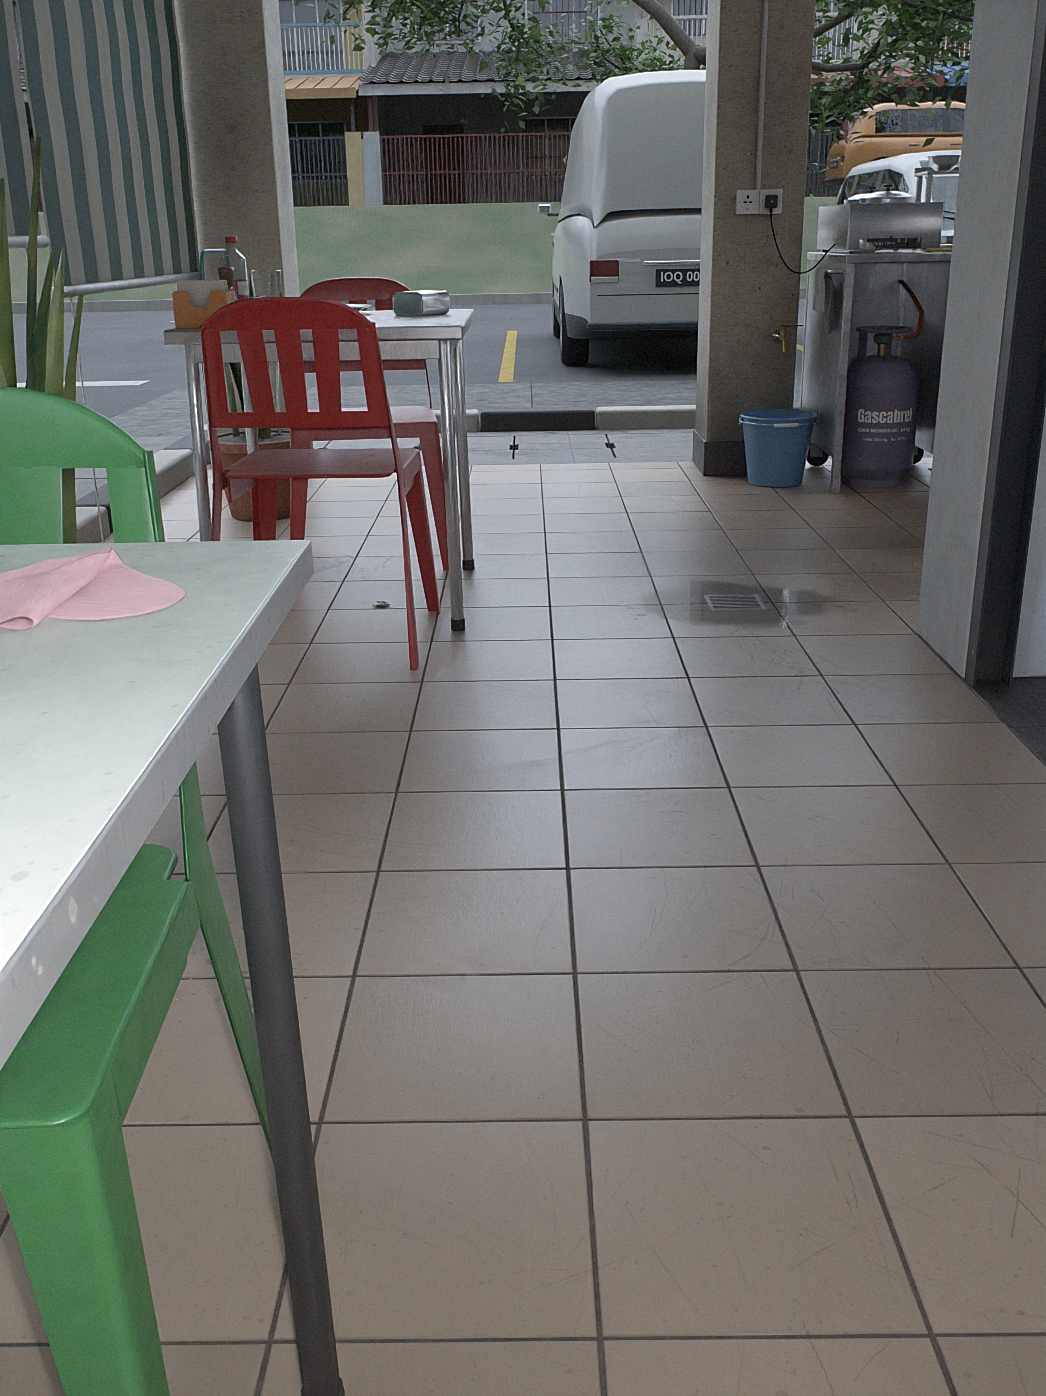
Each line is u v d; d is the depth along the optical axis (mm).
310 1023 1605
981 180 2619
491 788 2281
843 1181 1322
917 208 4569
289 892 1929
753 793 2240
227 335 2930
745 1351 1123
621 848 2048
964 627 2763
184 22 4631
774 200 4776
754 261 4905
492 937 1795
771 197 4773
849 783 2273
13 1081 803
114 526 1069
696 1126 1407
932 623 2983
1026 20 2373
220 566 782
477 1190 1318
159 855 1093
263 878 869
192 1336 1149
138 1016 887
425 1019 1609
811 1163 1348
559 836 2093
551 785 2289
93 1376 814
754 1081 1480
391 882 1953
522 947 1769
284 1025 914
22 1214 780
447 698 2730
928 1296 1178
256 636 675
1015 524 2661
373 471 2896
